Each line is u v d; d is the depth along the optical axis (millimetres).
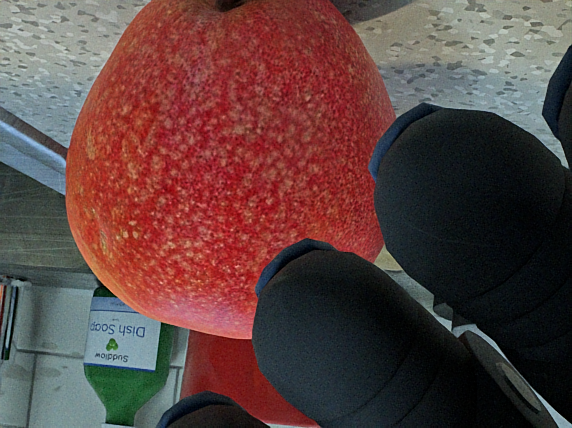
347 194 152
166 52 143
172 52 142
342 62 145
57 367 777
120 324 685
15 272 685
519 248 76
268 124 141
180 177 144
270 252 152
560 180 77
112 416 694
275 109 141
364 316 91
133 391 685
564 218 77
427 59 192
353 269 93
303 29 141
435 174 75
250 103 140
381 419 95
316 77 142
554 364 86
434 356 95
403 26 177
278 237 150
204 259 152
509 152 75
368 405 94
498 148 75
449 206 75
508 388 101
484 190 74
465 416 98
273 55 139
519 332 83
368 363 91
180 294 160
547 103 65
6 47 211
